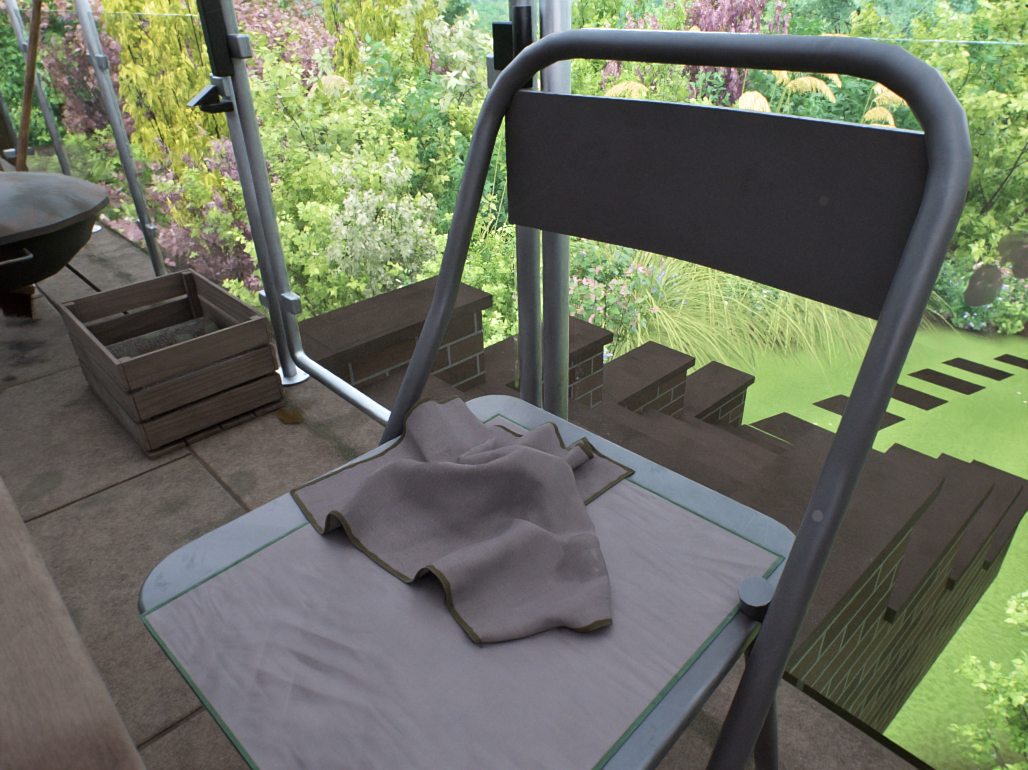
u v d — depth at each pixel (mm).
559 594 481
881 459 1415
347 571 512
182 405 1455
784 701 920
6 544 157
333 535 546
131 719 923
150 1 4426
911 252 408
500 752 389
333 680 432
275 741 398
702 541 529
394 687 427
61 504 1312
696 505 567
